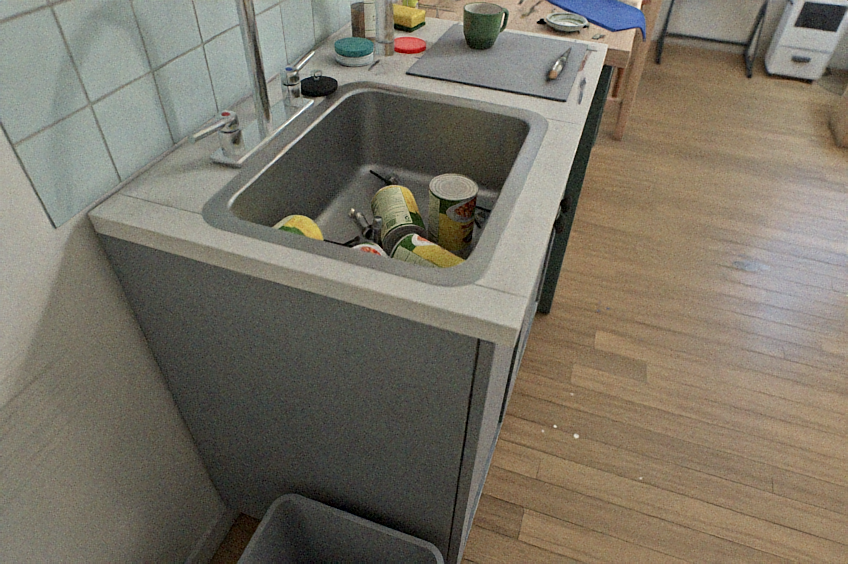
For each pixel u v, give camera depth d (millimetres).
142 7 700
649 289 1946
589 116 1372
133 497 933
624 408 1574
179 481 1054
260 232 671
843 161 2669
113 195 720
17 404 675
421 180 1054
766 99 3168
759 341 1782
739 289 1963
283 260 638
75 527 820
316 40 1121
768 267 2057
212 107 875
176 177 756
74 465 788
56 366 716
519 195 751
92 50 649
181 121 818
